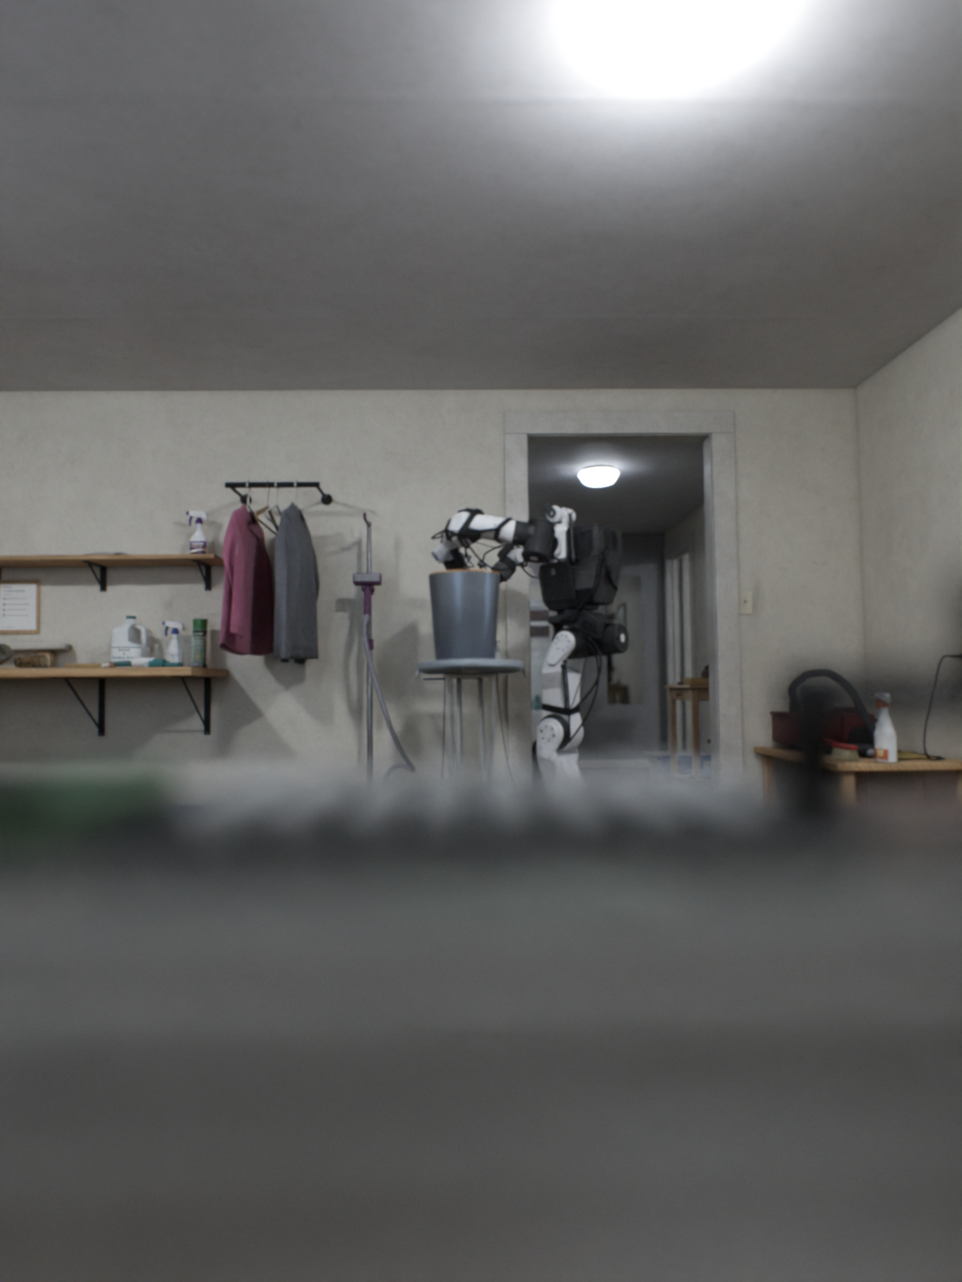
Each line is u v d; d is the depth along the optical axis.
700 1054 0.099
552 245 2.740
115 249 2.735
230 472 4.021
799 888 0.183
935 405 3.415
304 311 3.200
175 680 3.964
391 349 3.570
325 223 2.595
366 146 2.228
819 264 2.884
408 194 2.447
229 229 2.623
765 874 0.281
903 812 0.428
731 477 4.052
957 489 3.269
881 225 2.641
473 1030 0.163
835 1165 0.116
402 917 0.179
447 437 4.052
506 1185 0.112
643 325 3.359
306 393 4.049
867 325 3.382
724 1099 0.093
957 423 3.265
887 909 0.181
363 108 2.081
